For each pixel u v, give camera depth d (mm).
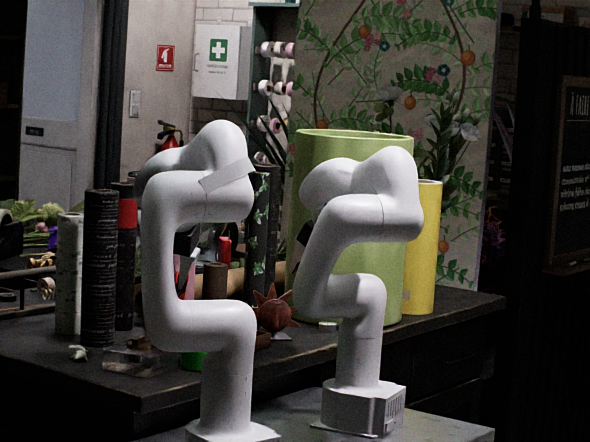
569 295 3440
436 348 2900
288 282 2721
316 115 3504
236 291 2832
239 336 1872
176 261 2478
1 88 5571
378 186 2074
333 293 2150
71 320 2416
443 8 3248
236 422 1892
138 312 2634
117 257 2466
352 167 2171
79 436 2912
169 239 1843
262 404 2344
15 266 3110
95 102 6802
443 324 2863
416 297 2829
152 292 1834
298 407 2339
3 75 5654
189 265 2217
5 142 5677
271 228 2614
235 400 1885
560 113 3176
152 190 1852
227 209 1886
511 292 3170
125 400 2049
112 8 6690
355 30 3414
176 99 7163
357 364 2190
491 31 3168
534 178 3131
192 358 2210
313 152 2621
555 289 3349
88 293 2324
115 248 2331
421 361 2848
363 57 3403
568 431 3606
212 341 1859
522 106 3109
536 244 3201
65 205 6985
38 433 2957
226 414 1884
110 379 2115
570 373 3533
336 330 2623
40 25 7050
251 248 2559
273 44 6706
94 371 2160
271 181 2597
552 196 3209
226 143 1905
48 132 7030
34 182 7151
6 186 5694
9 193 5685
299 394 2431
